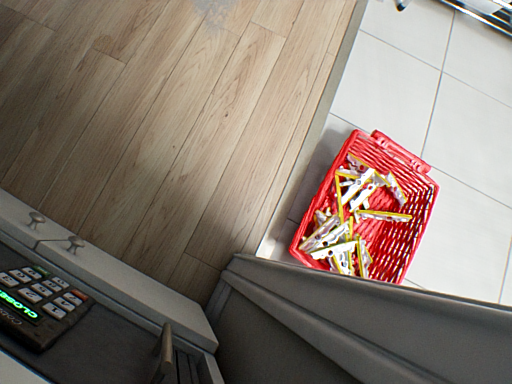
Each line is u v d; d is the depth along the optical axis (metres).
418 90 0.918
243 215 0.810
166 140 0.863
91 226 0.798
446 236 0.795
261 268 0.533
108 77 0.913
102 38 0.950
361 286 0.250
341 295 0.276
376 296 0.231
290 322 0.320
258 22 0.973
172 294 0.636
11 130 0.866
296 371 0.290
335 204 0.786
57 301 0.319
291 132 0.873
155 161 0.847
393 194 0.811
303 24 0.975
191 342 0.428
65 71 0.918
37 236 0.482
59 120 0.875
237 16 0.978
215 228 0.800
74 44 0.944
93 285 0.448
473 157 0.859
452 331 0.158
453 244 0.789
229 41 0.952
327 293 0.299
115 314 0.423
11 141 0.857
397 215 0.739
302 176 0.835
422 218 0.717
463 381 0.135
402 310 0.200
